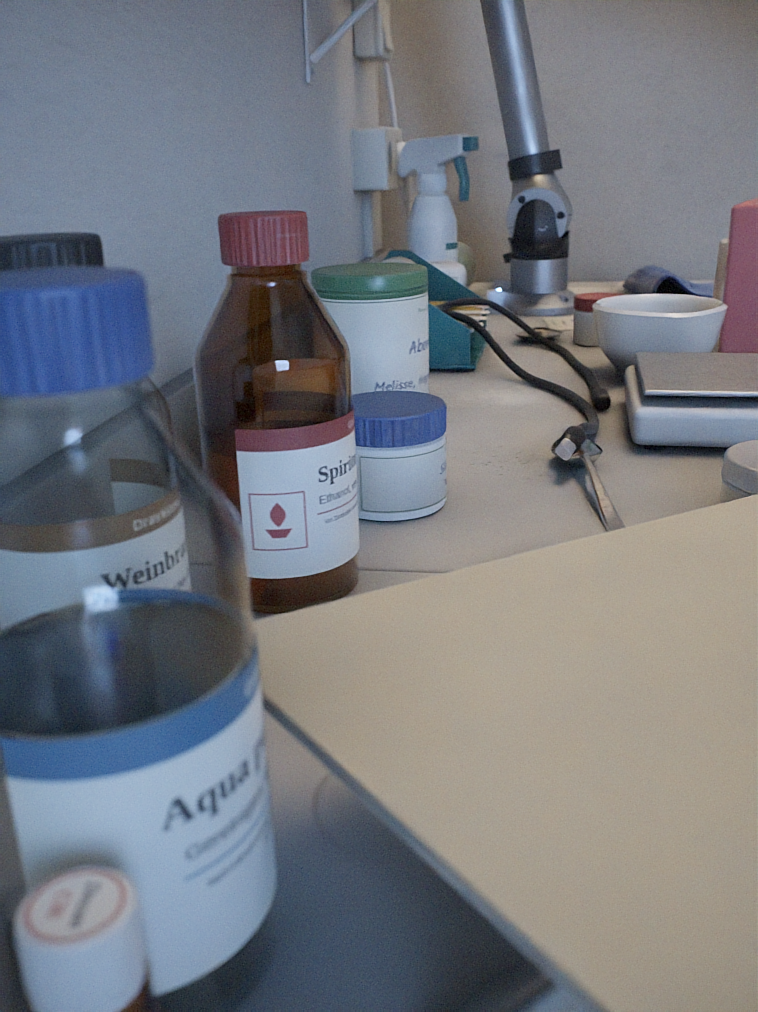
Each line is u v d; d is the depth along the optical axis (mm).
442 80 1298
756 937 131
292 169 860
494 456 575
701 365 623
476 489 520
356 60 1156
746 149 1272
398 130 1229
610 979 125
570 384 747
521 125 1026
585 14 1246
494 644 231
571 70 1271
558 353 862
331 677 218
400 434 462
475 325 785
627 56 1256
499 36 1003
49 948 145
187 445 558
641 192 1309
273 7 786
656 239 1327
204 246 632
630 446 586
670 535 307
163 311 564
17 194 401
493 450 587
